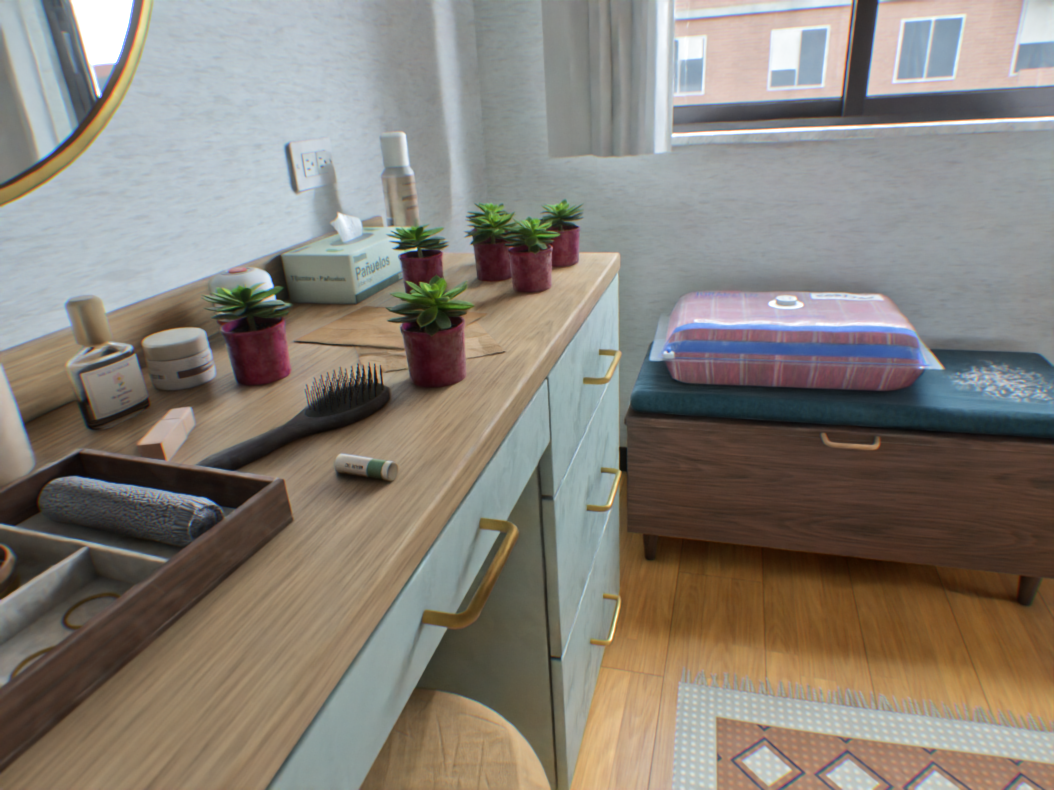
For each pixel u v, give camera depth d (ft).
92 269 2.446
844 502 4.844
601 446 3.835
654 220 5.933
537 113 5.841
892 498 4.738
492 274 3.520
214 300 2.294
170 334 2.422
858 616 4.911
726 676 4.477
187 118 2.821
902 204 5.376
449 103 5.309
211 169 2.966
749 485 4.990
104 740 1.053
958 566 4.805
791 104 5.515
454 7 5.289
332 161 3.795
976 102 5.087
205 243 2.959
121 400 2.137
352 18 3.944
